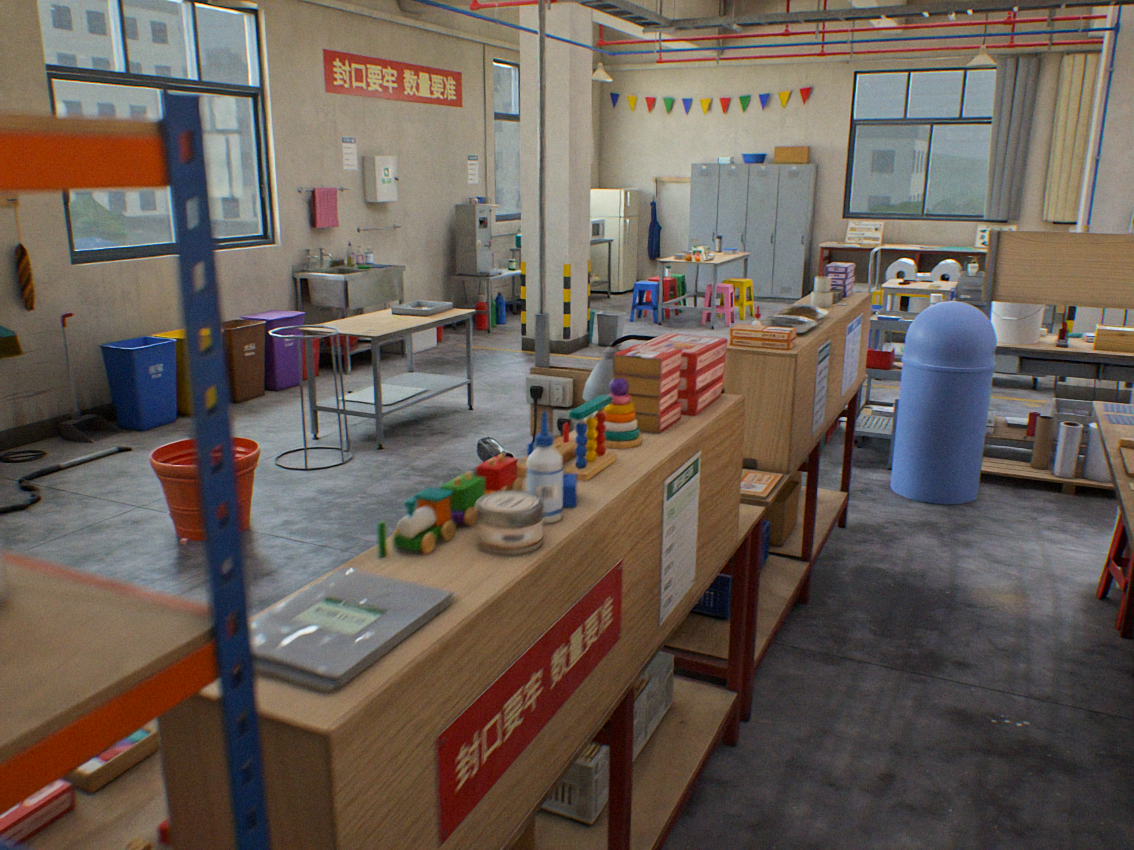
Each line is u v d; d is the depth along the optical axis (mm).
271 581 4092
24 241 5904
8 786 647
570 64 8389
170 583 4068
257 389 7316
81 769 1505
